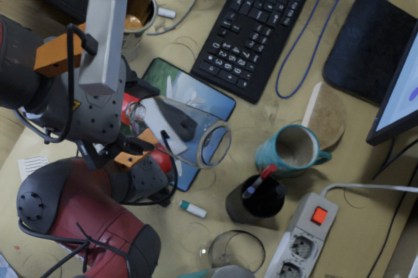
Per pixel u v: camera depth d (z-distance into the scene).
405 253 0.965
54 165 0.717
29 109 0.568
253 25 1.049
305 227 0.947
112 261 0.616
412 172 1.005
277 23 1.048
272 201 0.944
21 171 1.011
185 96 1.035
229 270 0.737
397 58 1.027
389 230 0.981
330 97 1.004
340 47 1.042
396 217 0.989
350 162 1.010
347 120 1.026
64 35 0.490
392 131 0.821
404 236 0.996
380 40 1.045
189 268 0.975
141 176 0.842
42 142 1.023
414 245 0.950
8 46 0.505
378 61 1.036
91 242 0.638
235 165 1.011
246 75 1.022
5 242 0.987
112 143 0.631
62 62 0.491
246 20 1.052
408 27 1.050
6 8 1.898
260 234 0.985
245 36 1.045
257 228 0.987
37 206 0.683
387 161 1.005
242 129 1.025
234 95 1.038
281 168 0.930
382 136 0.847
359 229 0.985
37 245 0.985
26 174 1.010
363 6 1.059
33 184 0.690
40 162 1.014
